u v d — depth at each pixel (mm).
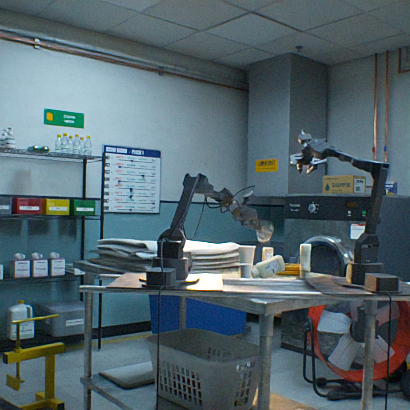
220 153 5365
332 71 5217
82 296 4347
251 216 2284
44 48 4122
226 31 4312
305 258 2190
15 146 3993
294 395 3217
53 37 4114
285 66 4898
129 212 4660
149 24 4205
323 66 5173
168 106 4928
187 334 2696
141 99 4731
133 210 4686
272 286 1948
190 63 5087
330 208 3985
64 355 3938
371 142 4856
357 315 3176
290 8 3787
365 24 4049
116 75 4557
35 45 4052
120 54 4517
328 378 3566
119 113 4587
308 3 3681
